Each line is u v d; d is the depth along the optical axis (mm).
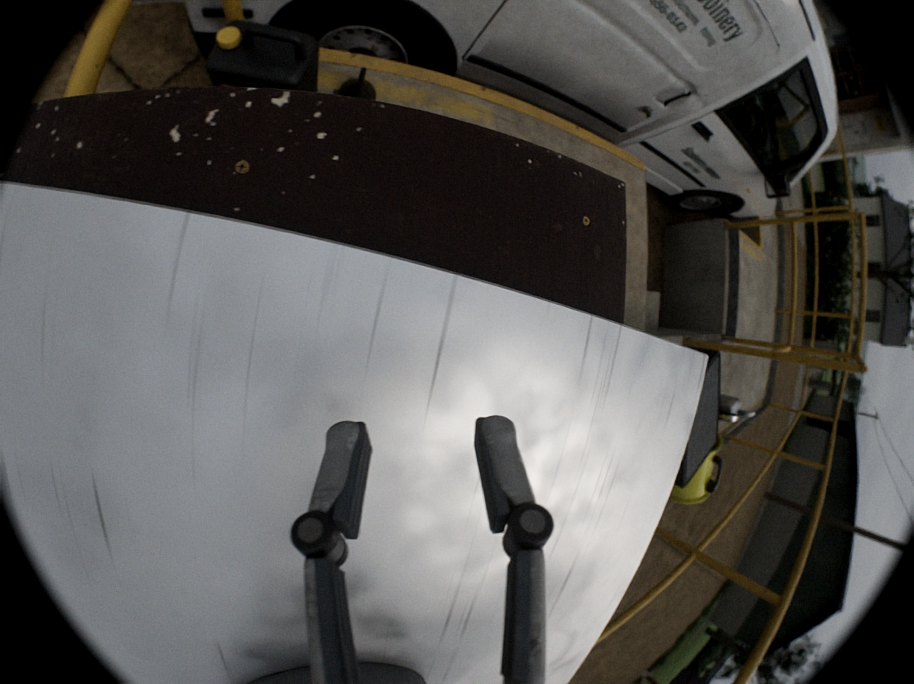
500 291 157
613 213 212
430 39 960
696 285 2306
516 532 66
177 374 96
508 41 895
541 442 182
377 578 144
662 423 251
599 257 208
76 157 69
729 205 2287
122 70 732
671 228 2491
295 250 114
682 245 2403
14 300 54
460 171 156
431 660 170
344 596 58
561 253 192
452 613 171
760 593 761
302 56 491
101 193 80
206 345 101
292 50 488
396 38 912
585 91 1150
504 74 1090
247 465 112
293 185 122
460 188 157
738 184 1713
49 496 63
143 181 89
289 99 113
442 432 152
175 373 96
